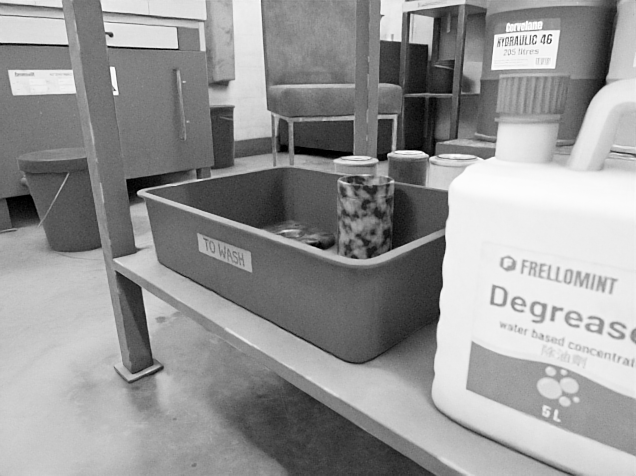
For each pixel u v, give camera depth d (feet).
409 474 1.893
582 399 0.929
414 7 8.399
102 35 2.055
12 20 4.786
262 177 2.670
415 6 8.380
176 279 2.068
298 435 2.119
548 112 1.002
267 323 1.673
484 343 1.039
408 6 8.479
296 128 10.516
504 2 6.650
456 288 1.062
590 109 0.967
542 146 1.032
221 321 1.692
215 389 2.452
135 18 5.693
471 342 1.061
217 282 1.868
